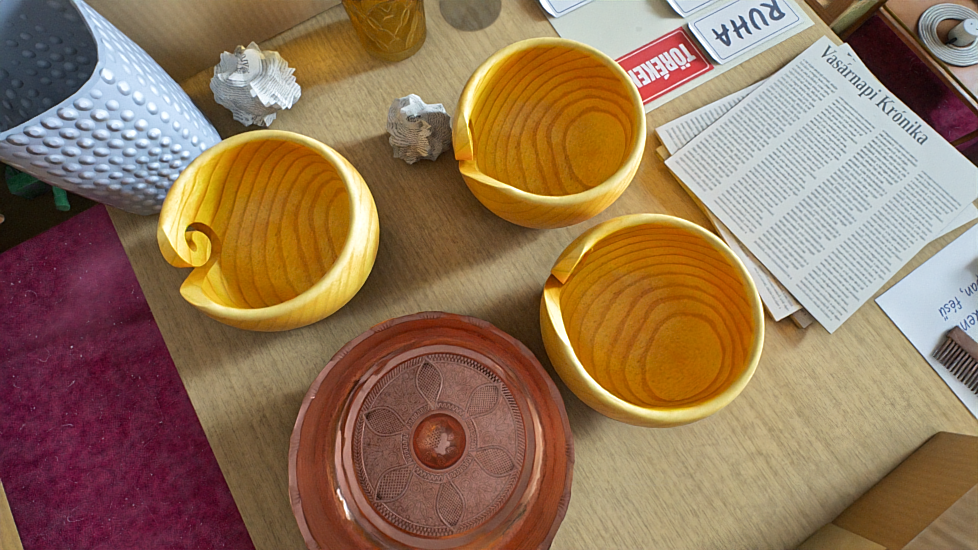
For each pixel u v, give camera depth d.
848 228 0.353
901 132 0.373
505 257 0.357
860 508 0.305
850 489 0.317
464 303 0.348
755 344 0.263
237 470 0.319
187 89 0.393
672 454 0.323
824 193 0.360
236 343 0.341
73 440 1.036
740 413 0.329
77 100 0.243
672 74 0.396
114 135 0.271
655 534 0.310
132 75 0.268
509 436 0.325
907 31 1.052
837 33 1.260
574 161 0.363
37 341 1.090
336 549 0.277
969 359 0.336
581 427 0.327
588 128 0.359
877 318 0.347
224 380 0.334
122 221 0.364
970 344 0.337
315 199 0.350
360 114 0.387
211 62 0.390
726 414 0.329
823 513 0.314
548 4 0.413
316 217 0.352
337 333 0.343
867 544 0.274
